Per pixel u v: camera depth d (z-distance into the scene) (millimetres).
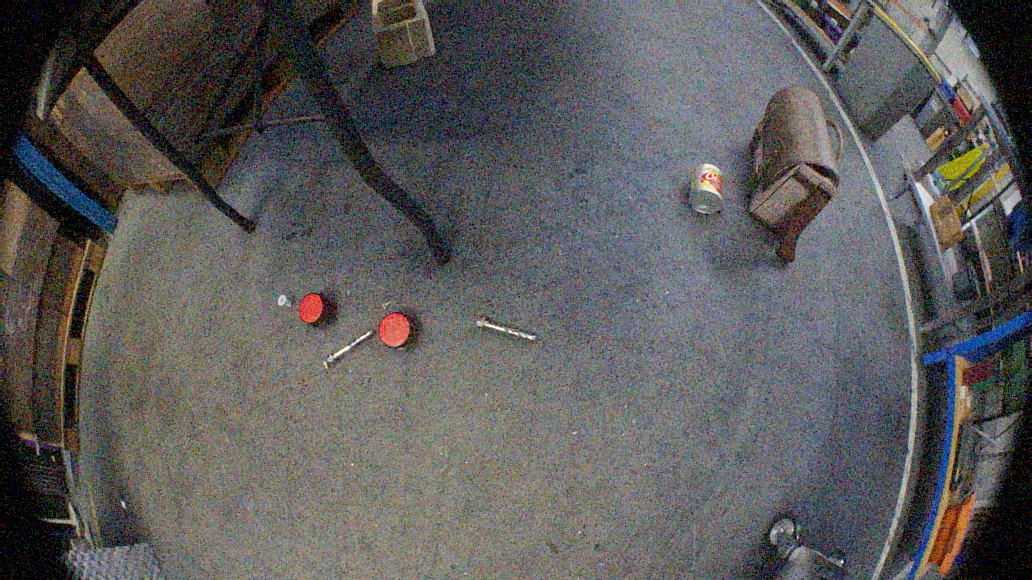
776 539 407
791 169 492
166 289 638
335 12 984
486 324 586
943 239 450
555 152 732
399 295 625
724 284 627
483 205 685
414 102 802
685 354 583
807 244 663
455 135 753
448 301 620
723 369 571
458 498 508
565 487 513
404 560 464
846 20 1137
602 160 725
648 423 545
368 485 511
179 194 760
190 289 636
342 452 529
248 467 503
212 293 631
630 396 562
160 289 639
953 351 339
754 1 1386
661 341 592
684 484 504
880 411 501
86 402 472
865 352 561
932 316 577
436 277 636
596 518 493
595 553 469
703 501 490
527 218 674
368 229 672
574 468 524
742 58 957
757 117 816
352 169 729
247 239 677
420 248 656
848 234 680
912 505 339
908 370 525
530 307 615
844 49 863
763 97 864
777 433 521
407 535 482
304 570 435
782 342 583
